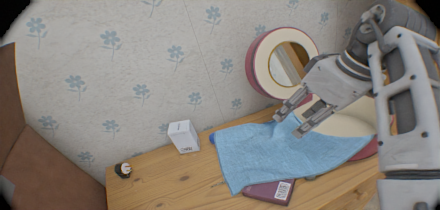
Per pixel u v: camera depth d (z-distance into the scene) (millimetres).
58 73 449
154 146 698
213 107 702
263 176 474
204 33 540
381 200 138
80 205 448
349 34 760
